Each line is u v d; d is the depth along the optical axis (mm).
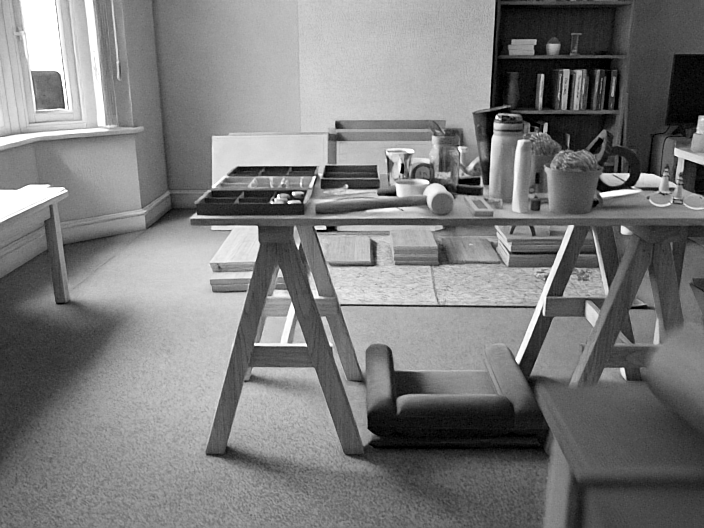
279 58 4375
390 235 3600
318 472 1697
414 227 4031
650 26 4303
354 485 1646
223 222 1525
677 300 1644
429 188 1584
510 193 1705
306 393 2095
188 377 2201
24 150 3457
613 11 4256
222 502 1584
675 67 4183
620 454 253
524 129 4239
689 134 4124
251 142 4060
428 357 2342
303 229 2031
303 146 4032
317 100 4075
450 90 4053
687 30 4309
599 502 219
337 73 4029
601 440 262
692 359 253
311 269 2067
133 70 3919
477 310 2773
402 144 4038
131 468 1716
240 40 4345
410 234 3559
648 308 2791
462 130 4115
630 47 4063
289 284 1639
